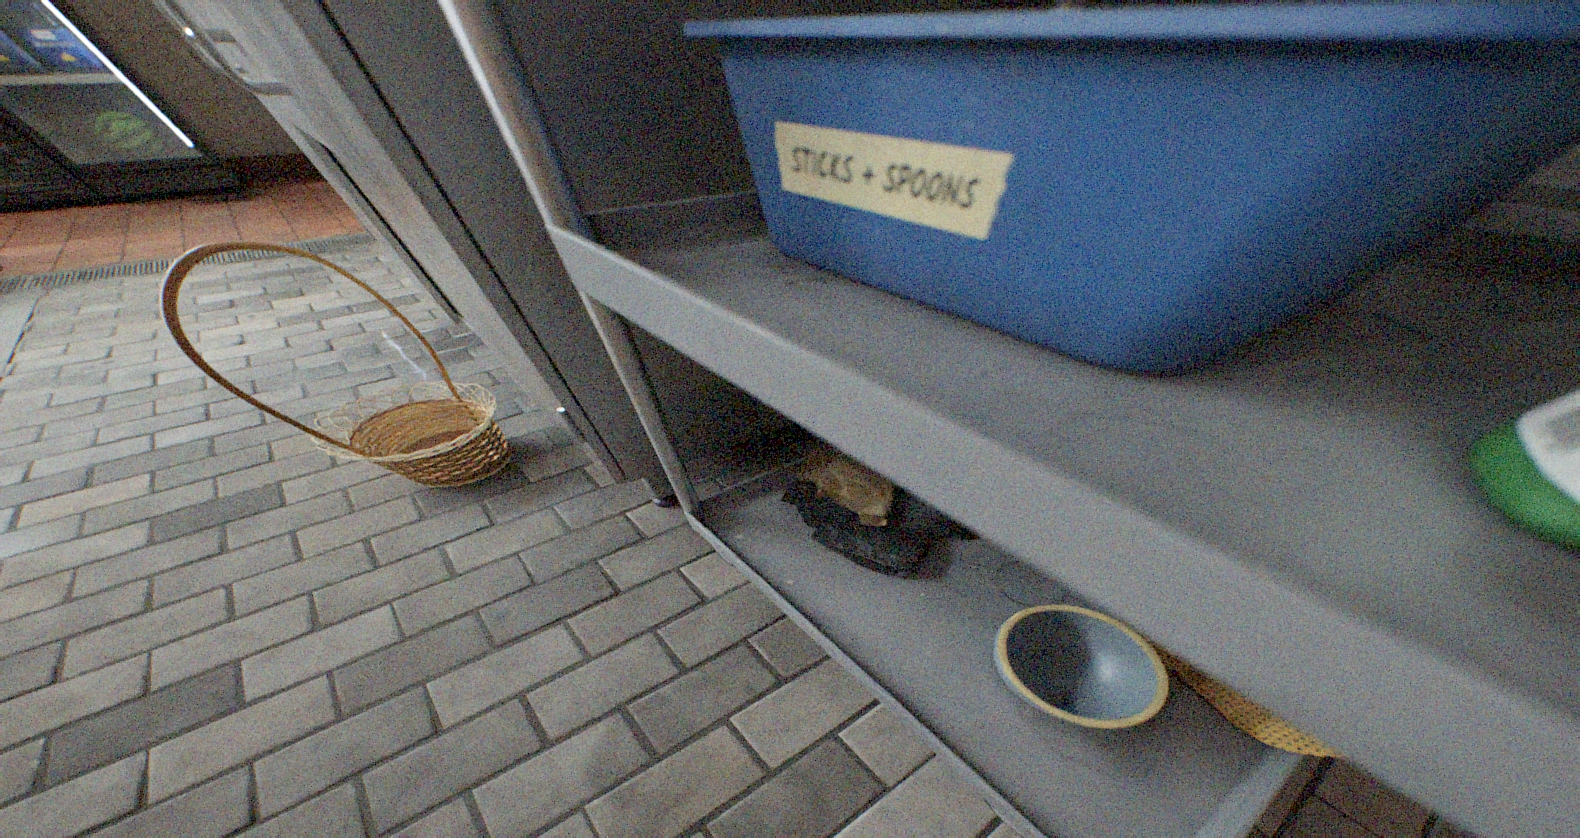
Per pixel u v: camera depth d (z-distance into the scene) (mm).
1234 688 105
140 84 1922
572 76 287
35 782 488
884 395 127
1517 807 76
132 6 2004
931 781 491
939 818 467
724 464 857
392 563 694
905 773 497
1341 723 90
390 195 381
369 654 591
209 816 465
